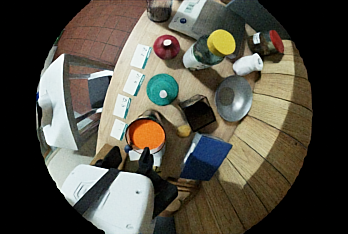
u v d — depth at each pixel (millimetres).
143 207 59
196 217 356
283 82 239
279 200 91
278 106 250
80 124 1166
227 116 360
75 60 337
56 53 785
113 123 359
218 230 207
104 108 341
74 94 1057
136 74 326
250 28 313
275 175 175
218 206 301
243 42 331
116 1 780
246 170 287
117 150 160
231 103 385
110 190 67
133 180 83
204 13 247
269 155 230
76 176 70
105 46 976
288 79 215
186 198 463
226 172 366
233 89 370
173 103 365
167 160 422
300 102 158
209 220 285
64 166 435
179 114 377
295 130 164
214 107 385
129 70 321
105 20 865
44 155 745
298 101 168
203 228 272
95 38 919
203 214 336
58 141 325
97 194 55
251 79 374
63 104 293
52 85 259
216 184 381
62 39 732
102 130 360
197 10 255
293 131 171
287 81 220
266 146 254
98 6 730
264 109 308
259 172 236
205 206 359
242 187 264
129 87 334
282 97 239
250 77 371
